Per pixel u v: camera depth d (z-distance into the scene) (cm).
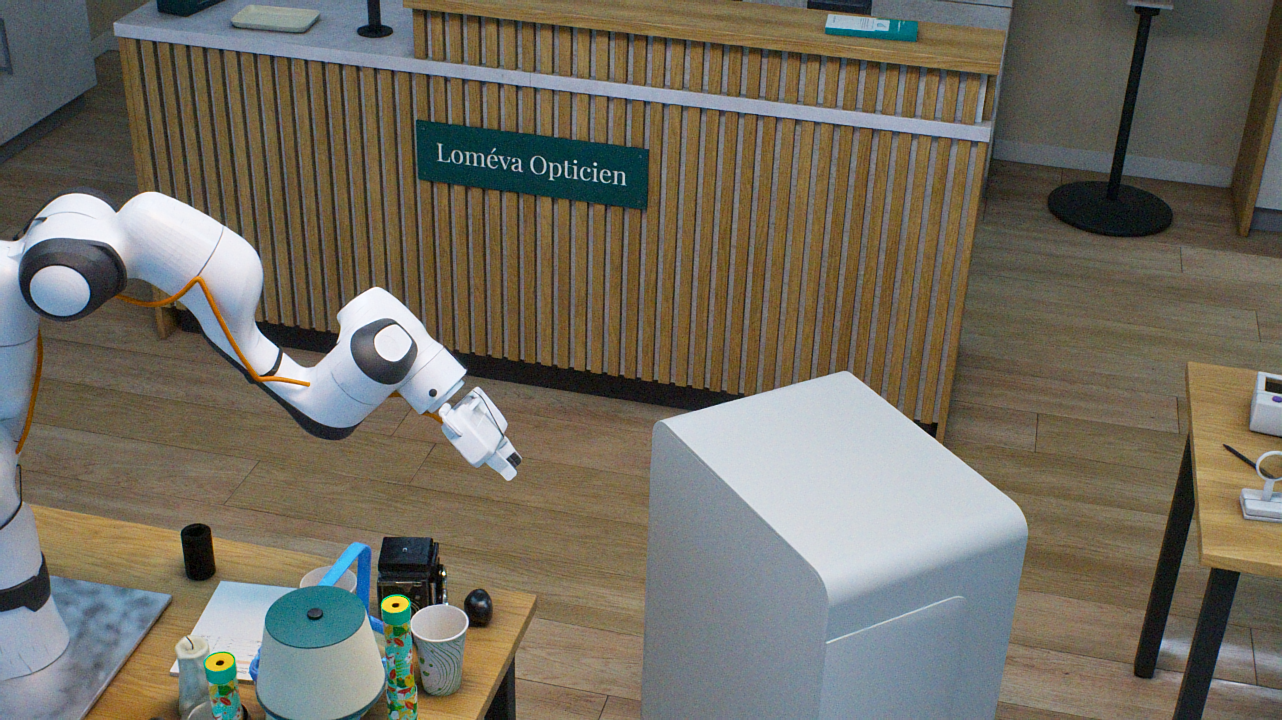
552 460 416.2
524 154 406.5
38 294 194.2
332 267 436.8
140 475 403.5
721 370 424.6
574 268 422.3
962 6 531.5
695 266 413.9
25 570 222.1
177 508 392.0
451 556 379.8
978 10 530.9
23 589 222.3
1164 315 497.5
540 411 436.3
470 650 237.0
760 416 271.5
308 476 405.8
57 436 417.0
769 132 389.3
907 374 415.0
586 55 390.5
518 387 446.6
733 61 382.7
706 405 437.7
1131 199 564.3
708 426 268.2
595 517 395.7
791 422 270.3
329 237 432.4
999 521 249.4
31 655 226.8
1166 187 582.3
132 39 416.9
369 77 406.7
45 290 193.7
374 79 406.9
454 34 395.7
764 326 417.8
